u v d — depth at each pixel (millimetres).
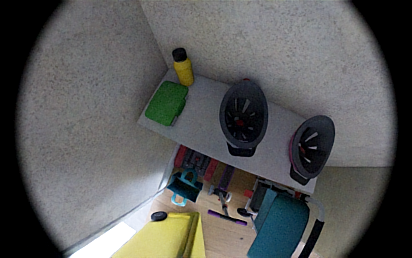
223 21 223
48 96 122
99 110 266
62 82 142
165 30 302
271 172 366
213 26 246
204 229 1081
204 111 435
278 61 263
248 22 202
